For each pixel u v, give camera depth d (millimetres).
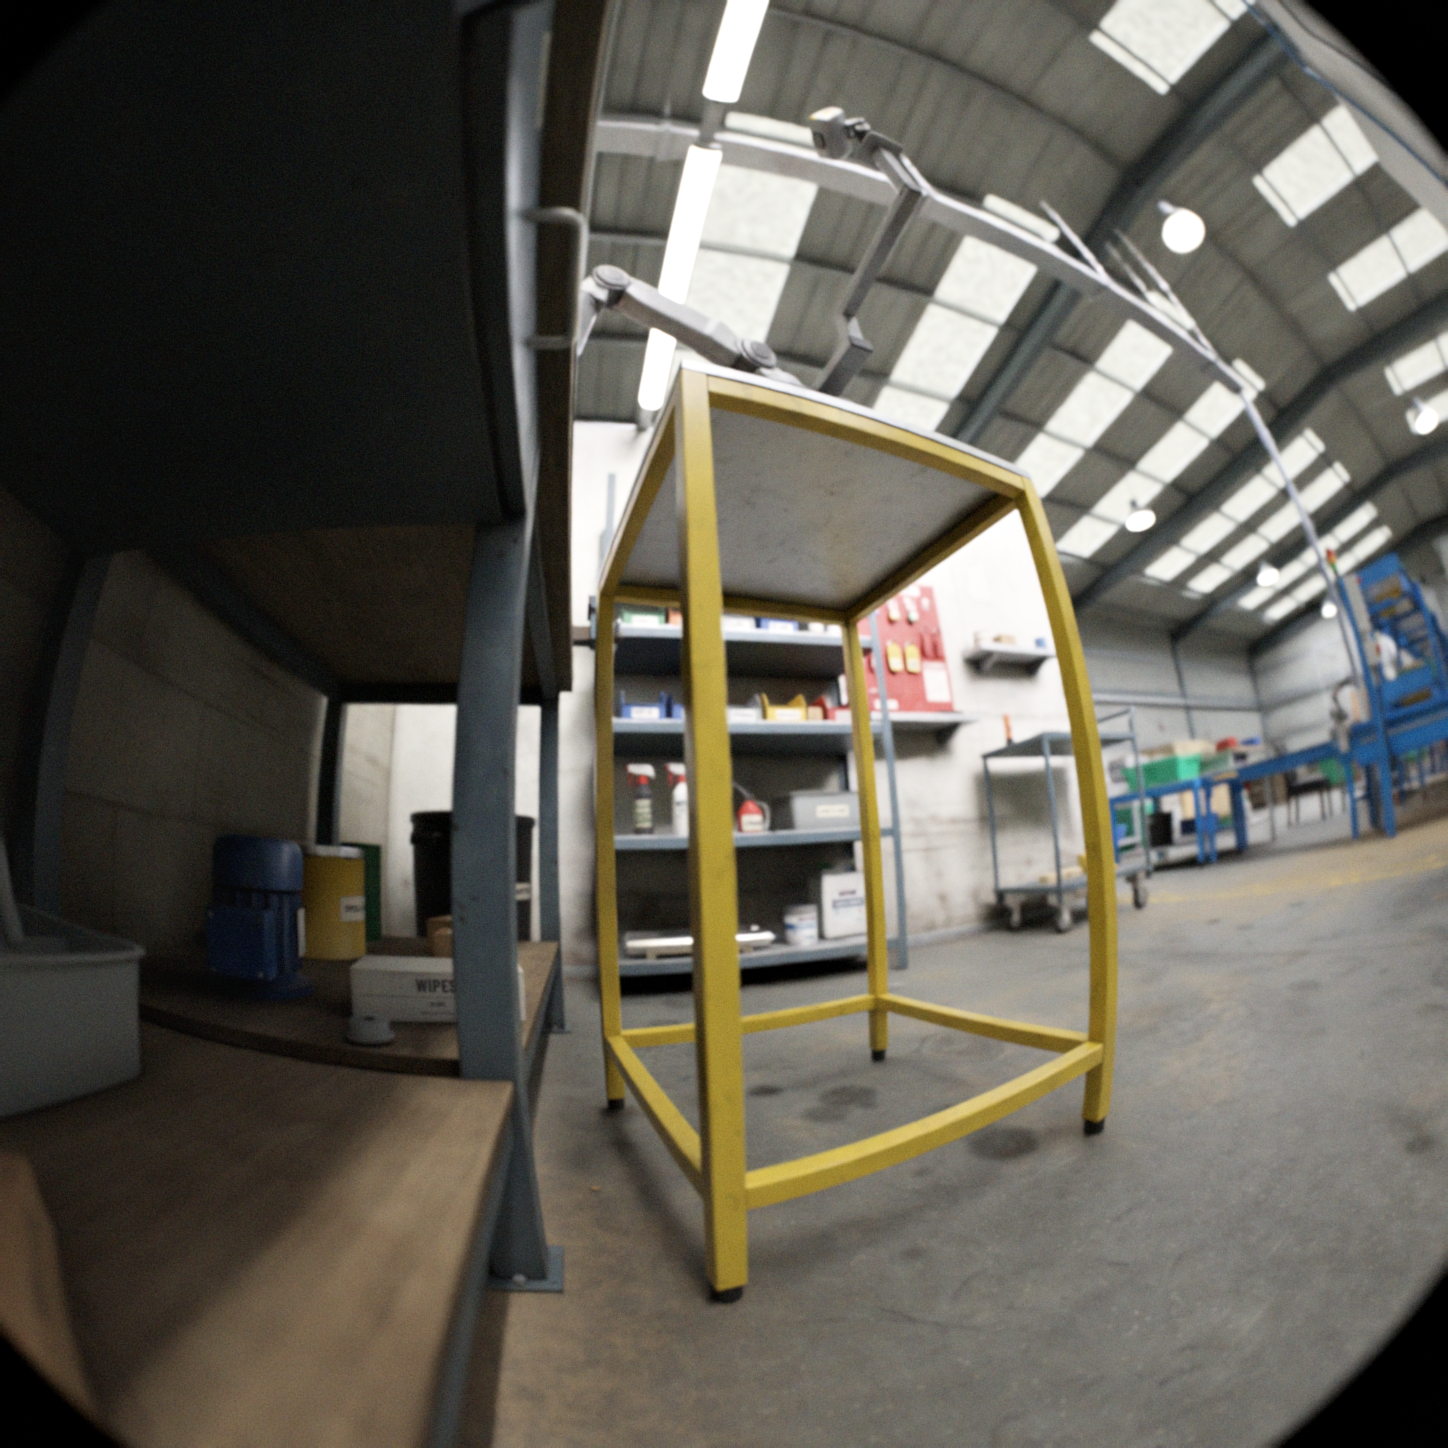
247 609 850
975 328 5572
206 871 793
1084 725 610
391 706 1994
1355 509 6390
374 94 125
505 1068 396
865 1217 440
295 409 322
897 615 2533
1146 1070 597
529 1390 194
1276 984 674
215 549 682
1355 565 8921
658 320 855
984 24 1888
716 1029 388
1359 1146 162
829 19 2239
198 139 99
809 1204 484
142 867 603
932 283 5025
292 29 67
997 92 2567
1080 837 2504
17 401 173
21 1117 90
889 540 895
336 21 75
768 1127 706
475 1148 268
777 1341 263
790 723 1906
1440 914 437
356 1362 76
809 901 2003
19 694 352
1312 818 3758
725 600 1079
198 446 323
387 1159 233
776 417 588
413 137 157
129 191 100
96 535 375
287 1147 213
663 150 1745
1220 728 12760
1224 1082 455
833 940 1842
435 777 2010
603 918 862
